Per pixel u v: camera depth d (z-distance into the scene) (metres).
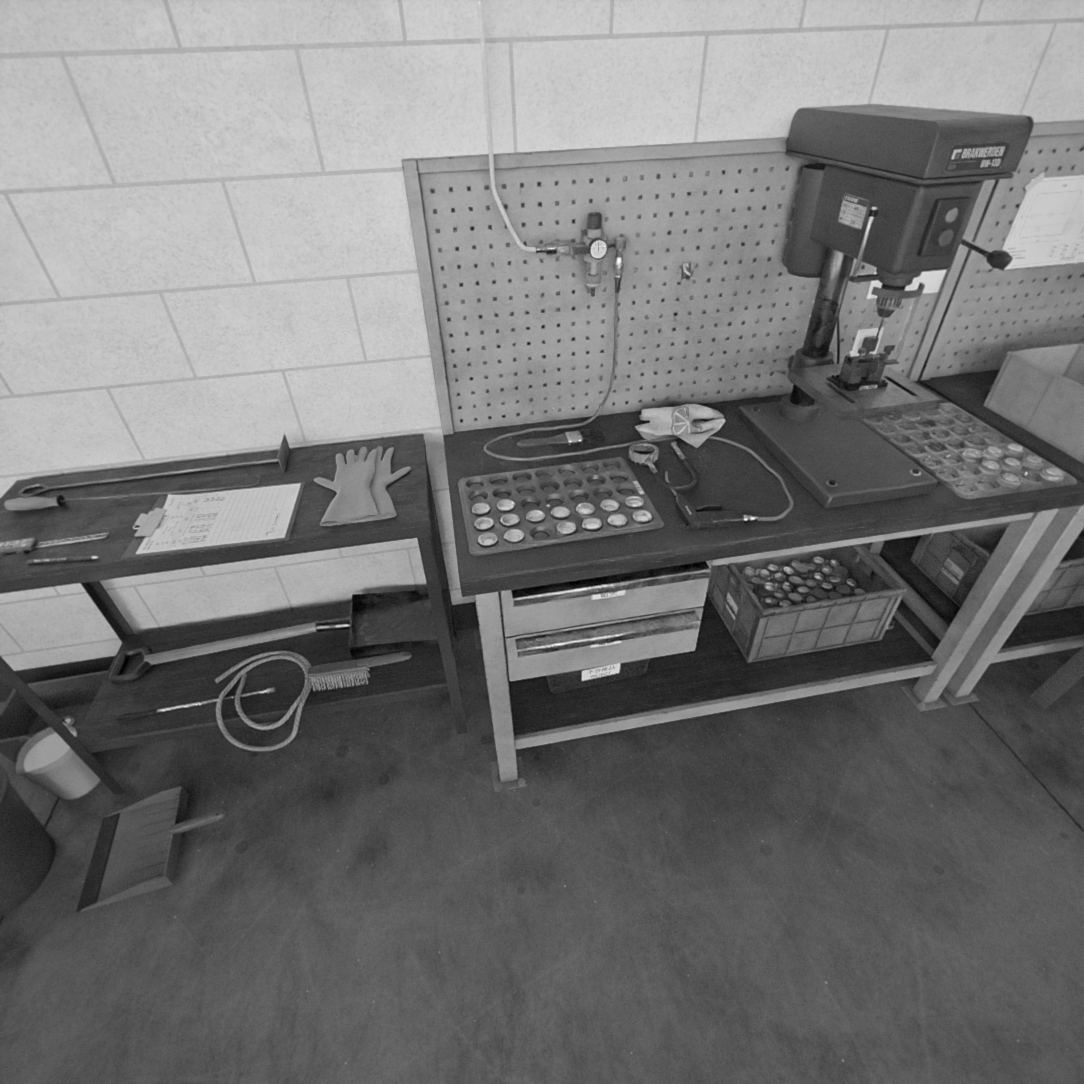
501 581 1.156
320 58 1.112
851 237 1.179
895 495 1.289
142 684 1.670
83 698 1.900
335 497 1.347
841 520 1.246
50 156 1.128
